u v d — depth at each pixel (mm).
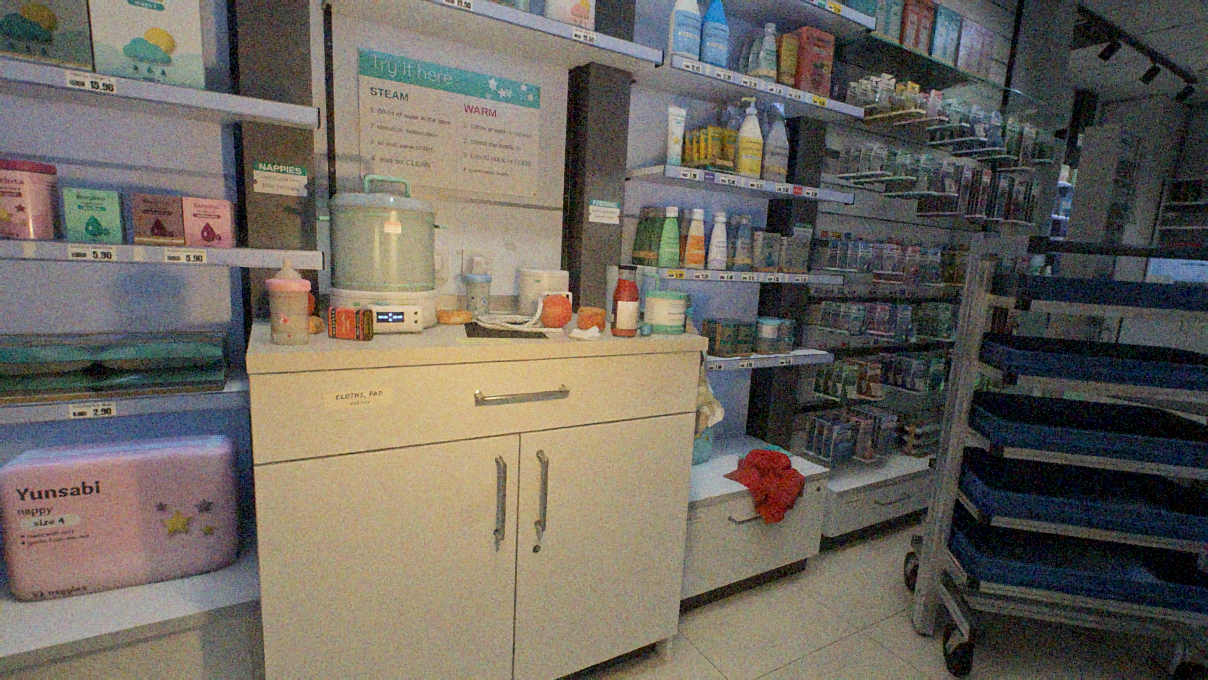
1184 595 1424
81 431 1215
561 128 1649
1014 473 1793
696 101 1872
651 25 1739
